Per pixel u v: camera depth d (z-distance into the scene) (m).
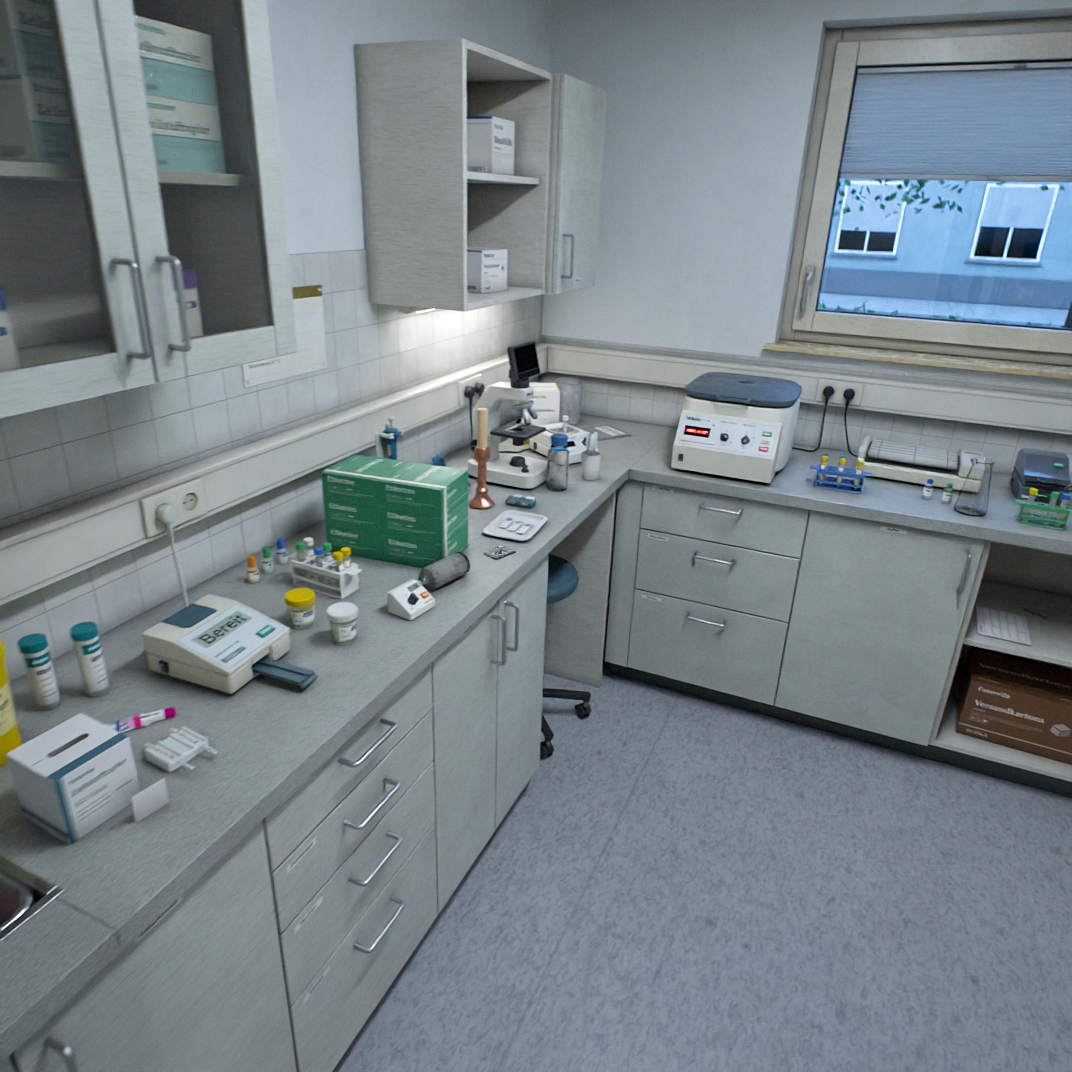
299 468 1.936
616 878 2.156
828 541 2.472
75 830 1.062
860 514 2.381
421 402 2.401
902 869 2.216
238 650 1.409
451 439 2.732
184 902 1.073
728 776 2.557
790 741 2.735
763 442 2.494
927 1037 1.766
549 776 2.531
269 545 1.970
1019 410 2.591
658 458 2.766
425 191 1.971
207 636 1.418
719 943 1.975
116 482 1.528
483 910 2.046
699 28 2.650
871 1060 1.714
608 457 2.759
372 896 1.576
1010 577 2.813
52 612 1.455
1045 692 2.485
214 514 1.779
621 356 3.100
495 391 2.402
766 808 2.426
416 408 2.381
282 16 1.696
